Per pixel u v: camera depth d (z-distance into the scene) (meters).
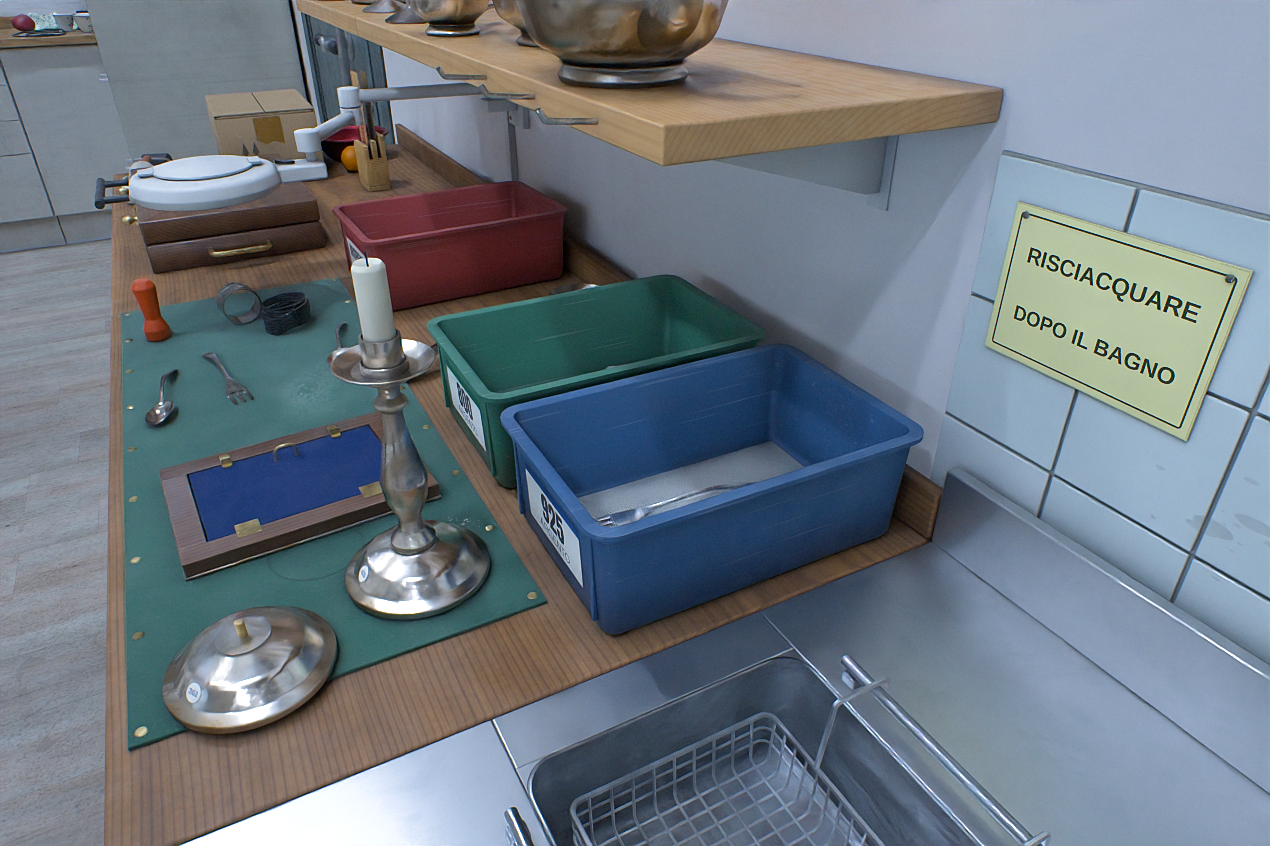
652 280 0.913
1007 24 0.538
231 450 0.766
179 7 2.794
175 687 0.529
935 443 0.685
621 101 0.506
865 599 0.621
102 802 1.421
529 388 0.696
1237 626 0.491
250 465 0.745
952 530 0.654
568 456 0.705
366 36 0.984
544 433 0.684
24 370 2.825
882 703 0.522
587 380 0.712
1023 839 0.441
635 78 0.543
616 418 0.712
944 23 0.580
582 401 0.688
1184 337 0.476
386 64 1.986
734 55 0.692
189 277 1.202
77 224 3.958
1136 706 0.535
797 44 0.716
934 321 0.654
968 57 0.570
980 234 0.596
